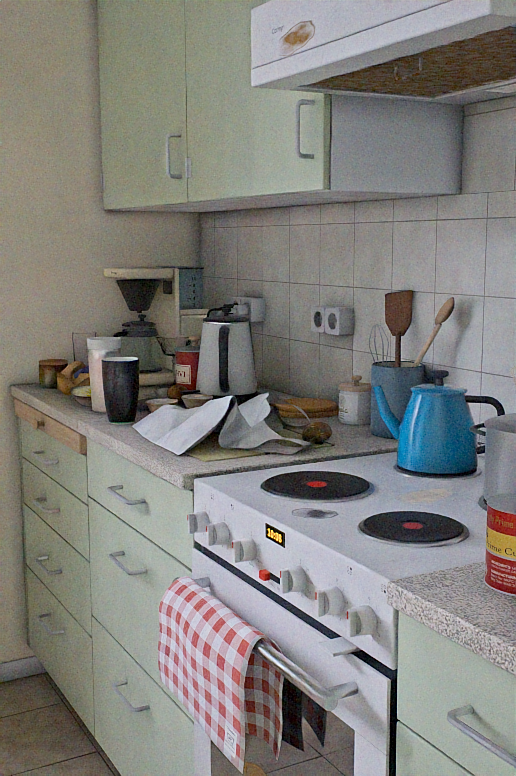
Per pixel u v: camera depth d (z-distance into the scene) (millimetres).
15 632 2840
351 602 1244
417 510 1467
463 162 1861
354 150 1743
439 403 1657
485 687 1026
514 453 1411
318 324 2319
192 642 1473
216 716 1443
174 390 2387
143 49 2404
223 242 2809
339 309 2215
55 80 2675
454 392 1659
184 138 2230
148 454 1823
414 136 1803
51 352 2775
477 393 1876
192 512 1687
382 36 1287
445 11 1173
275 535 1412
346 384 2150
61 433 2316
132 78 2484
